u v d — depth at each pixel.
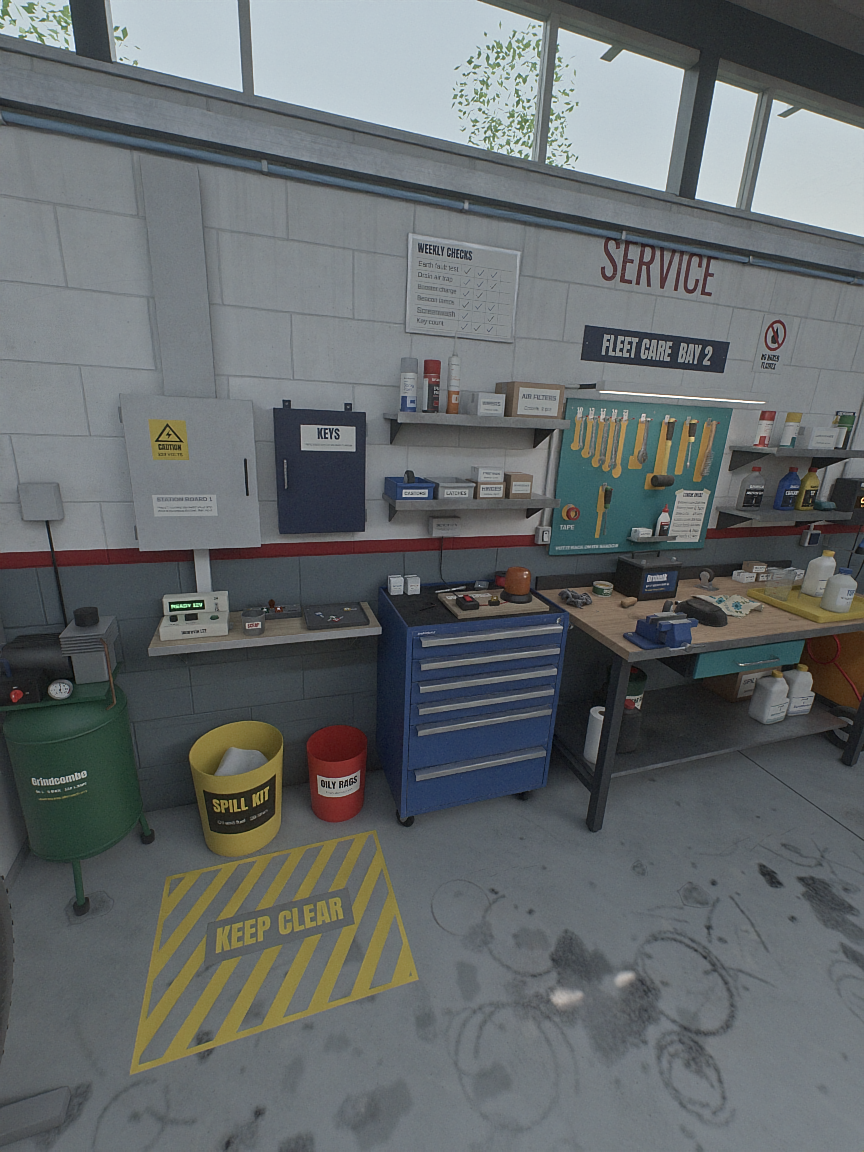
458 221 1.892
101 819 1.725
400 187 1.799
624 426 2.353
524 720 2.117
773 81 2.171
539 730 2.162
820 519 2.628
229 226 1.673
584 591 2.504
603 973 1.641
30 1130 1.218
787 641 2.231
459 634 1.876
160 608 1.959
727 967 1.680
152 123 1.501
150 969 1.589
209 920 1.747
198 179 1.573
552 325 2.129
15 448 1.665
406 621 1.888
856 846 2.198
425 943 1.706
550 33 1.849
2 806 1.783
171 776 2.178
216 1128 1.251
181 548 1.799
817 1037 1.500
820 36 2.197
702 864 2.067
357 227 1.792
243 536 1.855
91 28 1.459
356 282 1.843
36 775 1.598
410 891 1.887
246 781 1.889
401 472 2.107
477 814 2.266
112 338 1.661
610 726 2.029
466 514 2.260
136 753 2.099
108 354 1.671
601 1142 1.260
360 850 2.051
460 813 2.267
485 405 1.953
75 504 1.766
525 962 1.662
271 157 1.637
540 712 2.087
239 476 1.790
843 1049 1.475
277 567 2.058
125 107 1.472
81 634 1.626
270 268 1.745
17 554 1.755
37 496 1.674
